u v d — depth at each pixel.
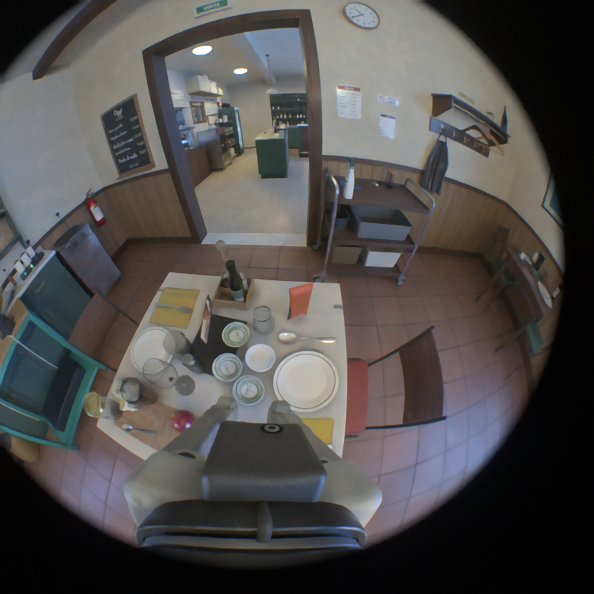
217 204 3.181
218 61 2.646
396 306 1.340
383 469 0.442
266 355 0.551
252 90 5.527
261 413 0.421
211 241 2.361
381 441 0.612
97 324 0.738
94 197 1.835
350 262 1.578
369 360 1.074
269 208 2.838
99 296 0.779
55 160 1.130
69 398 0.733
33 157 0.826
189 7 0.460
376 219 1.502
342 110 1.057
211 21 0.605
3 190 0.570
